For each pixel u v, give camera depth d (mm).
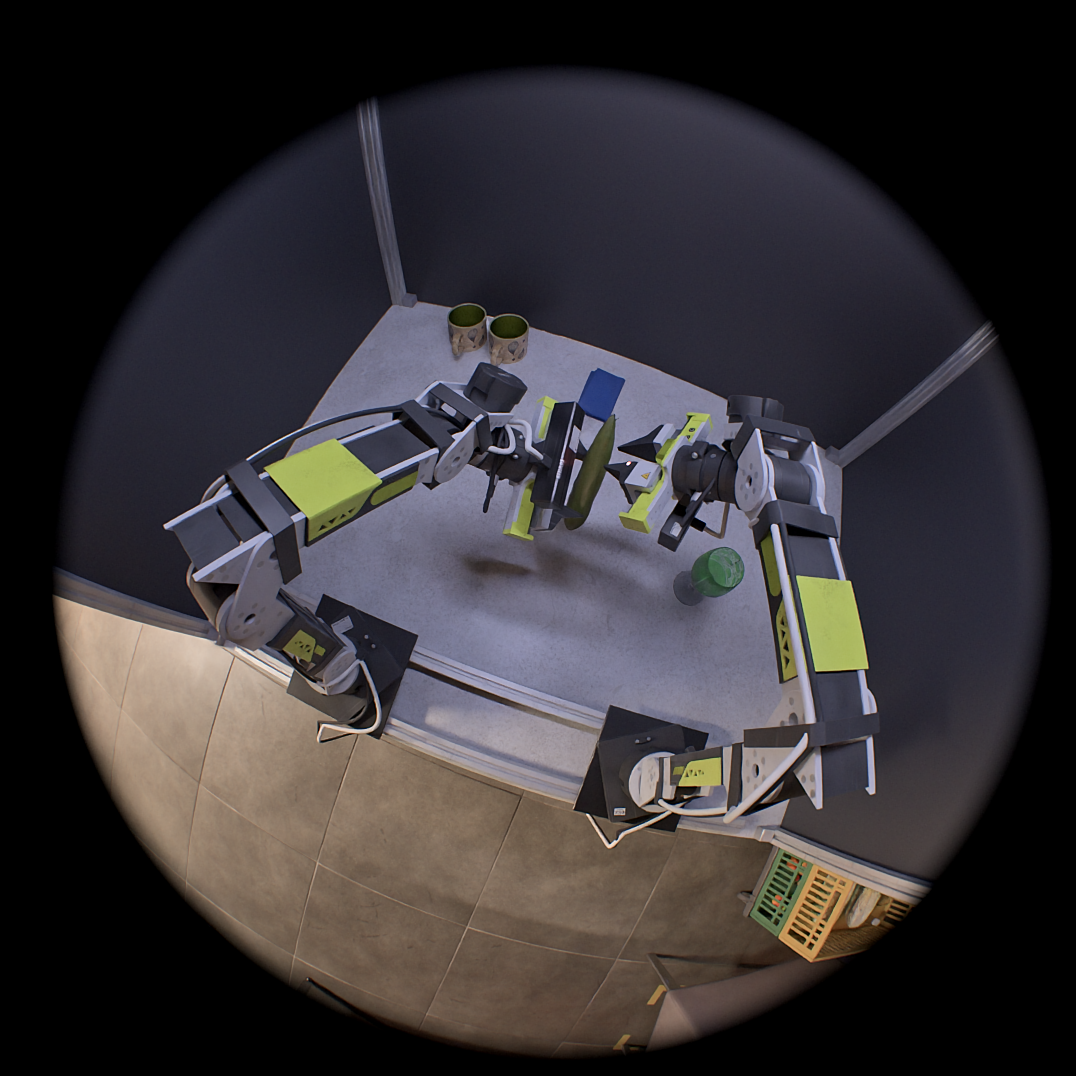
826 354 669
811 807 608
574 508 584
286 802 1208
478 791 1316
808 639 250
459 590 735
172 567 528
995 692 322
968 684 379
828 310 577
